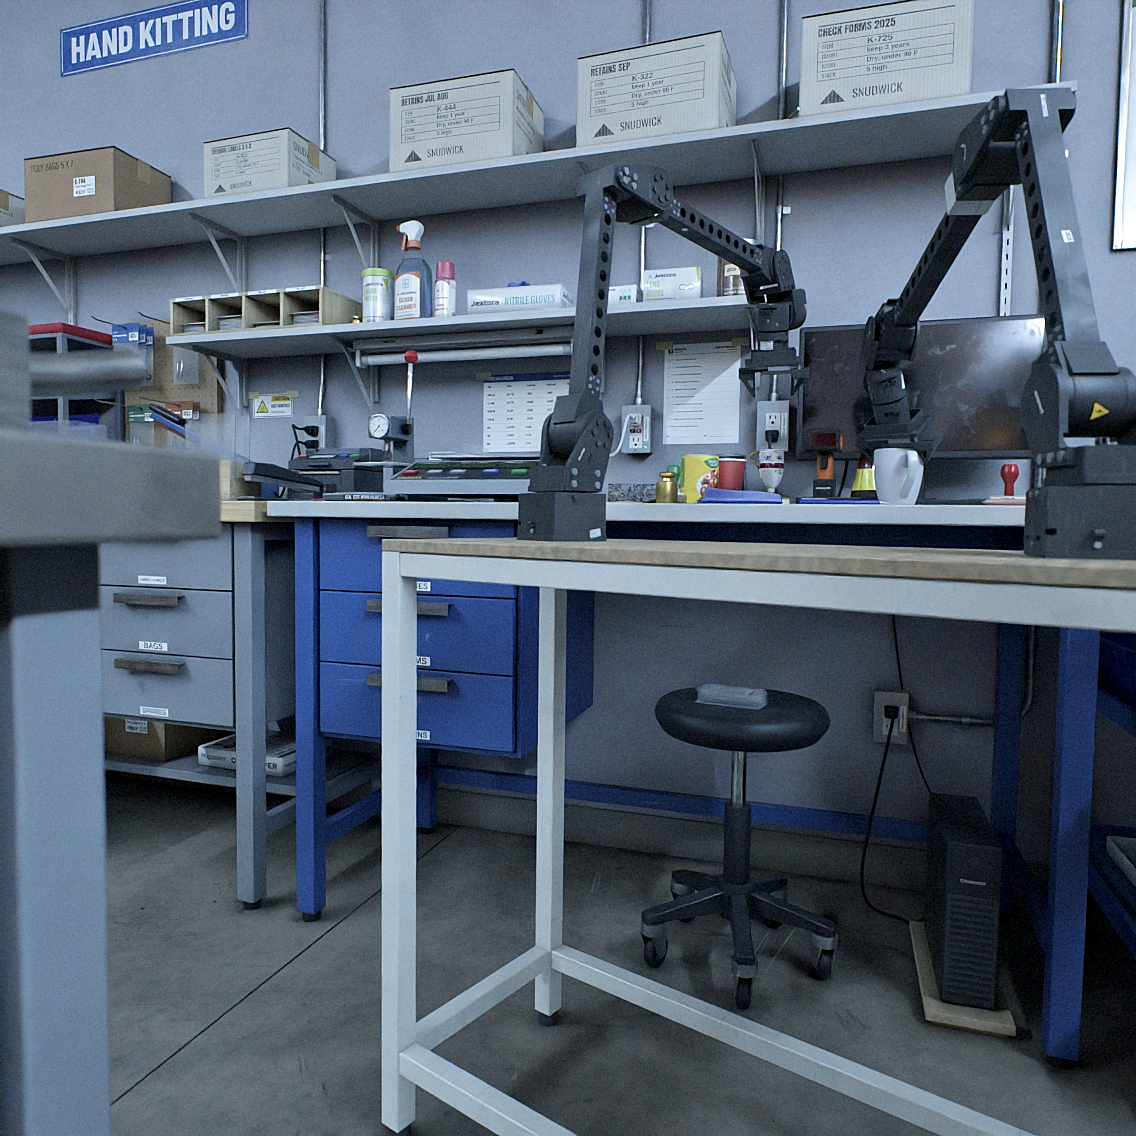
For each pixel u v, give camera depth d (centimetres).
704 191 201.9
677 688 209.8
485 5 217.6
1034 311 180.6
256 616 176.5
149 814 236.1
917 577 68.7
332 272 236.1
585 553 89.3
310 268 238.3
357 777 217.5
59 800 37.6
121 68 256.6
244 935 168.7
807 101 170.7
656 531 200.7
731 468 164.4
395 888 110.3
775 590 76.4
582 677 196.9
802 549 90.1
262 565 177.9
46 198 237.1
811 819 191.8
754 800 205.0
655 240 206.3
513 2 215.1
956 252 114.1
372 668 166.9
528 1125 98.2
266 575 186.0
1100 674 161.7
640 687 212.9
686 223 130.1
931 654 190.5
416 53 224.5
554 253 214.8
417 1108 119.8
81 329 247.0
